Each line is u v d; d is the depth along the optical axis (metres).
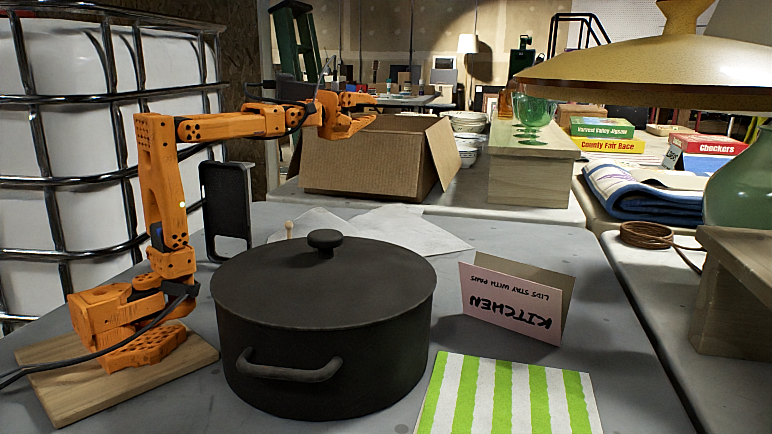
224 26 2.028
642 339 0.614
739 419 0.478
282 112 0.604
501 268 0.641
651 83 0.182
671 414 0.483
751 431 0.463
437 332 0.622
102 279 1.469
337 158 1.184
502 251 0.892
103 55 1.373
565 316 0.592
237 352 0.468
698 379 0.538
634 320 0.660
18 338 0.593
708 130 6.544
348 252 0.543
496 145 1.138
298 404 0.455
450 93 7.371
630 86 0.186
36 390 0.485
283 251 0.552
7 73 1.279
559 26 7.330
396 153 1.150
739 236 0.557
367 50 8.051
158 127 0.505
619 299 0.718
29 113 1.290
